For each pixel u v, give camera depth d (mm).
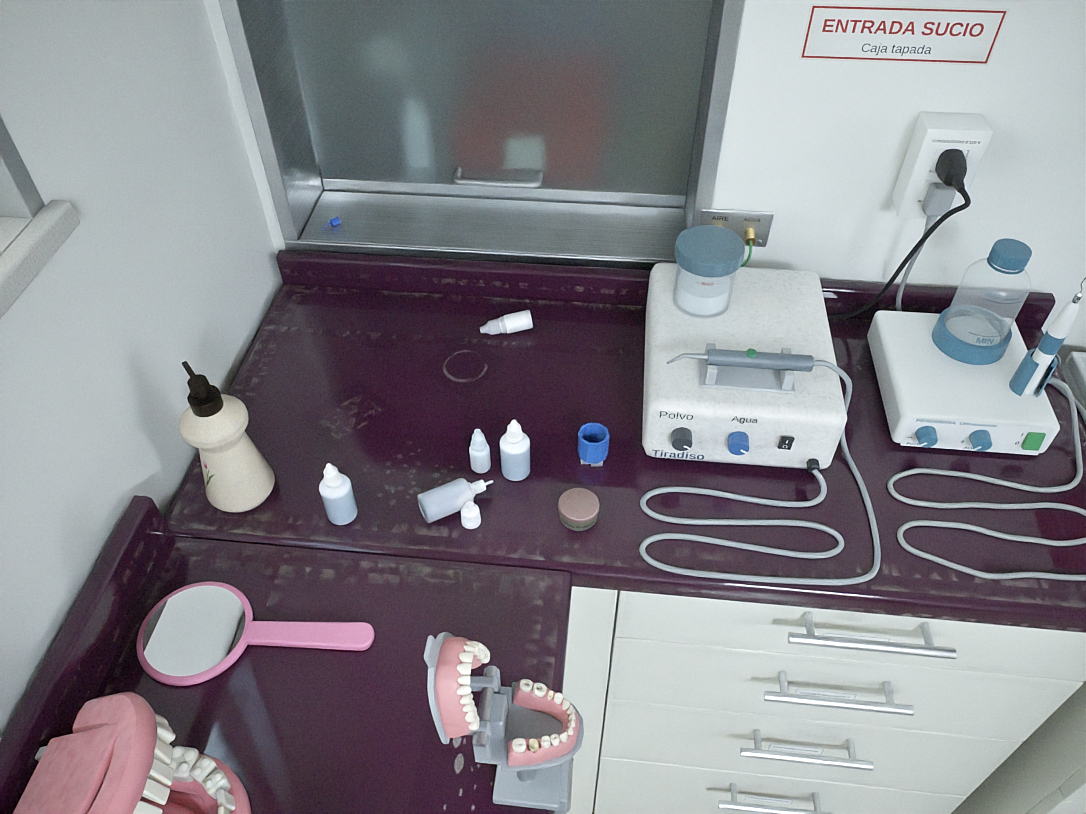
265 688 786
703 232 964
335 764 737
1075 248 1061
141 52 844
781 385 898
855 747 1149
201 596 844
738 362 894
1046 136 962
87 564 815
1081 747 1044
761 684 1050
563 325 1132
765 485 940
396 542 896
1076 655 920
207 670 790
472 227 1199
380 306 1166
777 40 919
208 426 837
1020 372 945
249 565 880
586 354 1092
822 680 1025
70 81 740
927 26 891
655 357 945
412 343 1113
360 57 1121
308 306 1169
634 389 1047
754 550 879
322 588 859
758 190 1053
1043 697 994
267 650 813
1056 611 829
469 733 620
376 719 764
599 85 1111
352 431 1007
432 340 1116
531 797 705
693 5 1025
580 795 1400
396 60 1118
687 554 880
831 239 1092
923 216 1004
